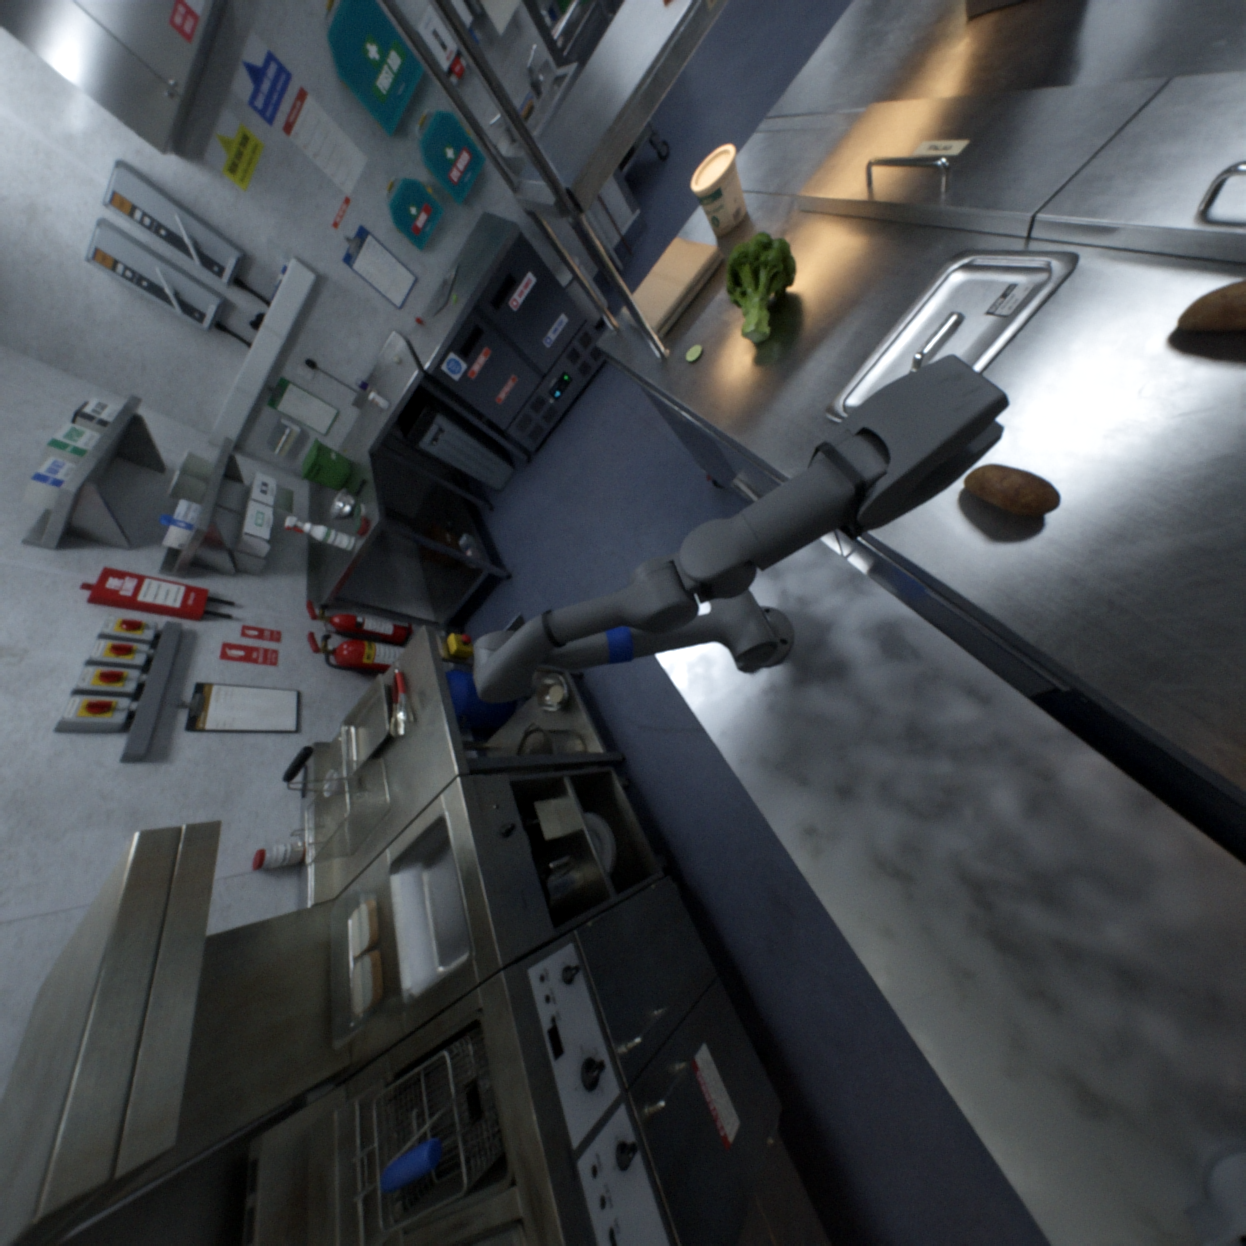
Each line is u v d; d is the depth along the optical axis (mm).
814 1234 921
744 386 836
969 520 544
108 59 1486
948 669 502
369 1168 820
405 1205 802
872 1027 1096
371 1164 825
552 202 730
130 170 1742
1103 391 498
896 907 472
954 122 677
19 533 1455
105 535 1612
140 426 1918
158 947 579
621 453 2368
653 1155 769
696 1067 957
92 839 1084
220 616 1736
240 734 1500
